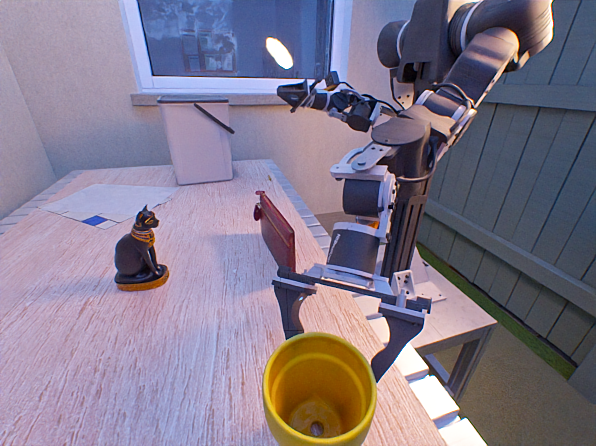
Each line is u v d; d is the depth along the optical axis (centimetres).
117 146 126.0
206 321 42.1
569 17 102.8
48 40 104.1
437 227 180.0
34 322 41.3
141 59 121.5
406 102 75.1
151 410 30.8
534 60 115.3
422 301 27.4
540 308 124.9
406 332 26.3
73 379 33.7
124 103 119.8
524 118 121.7
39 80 108.2
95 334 39.6
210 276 51.6
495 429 95.0
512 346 125.1
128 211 75.2
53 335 39.3
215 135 90.0
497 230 140.5
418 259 84.8
